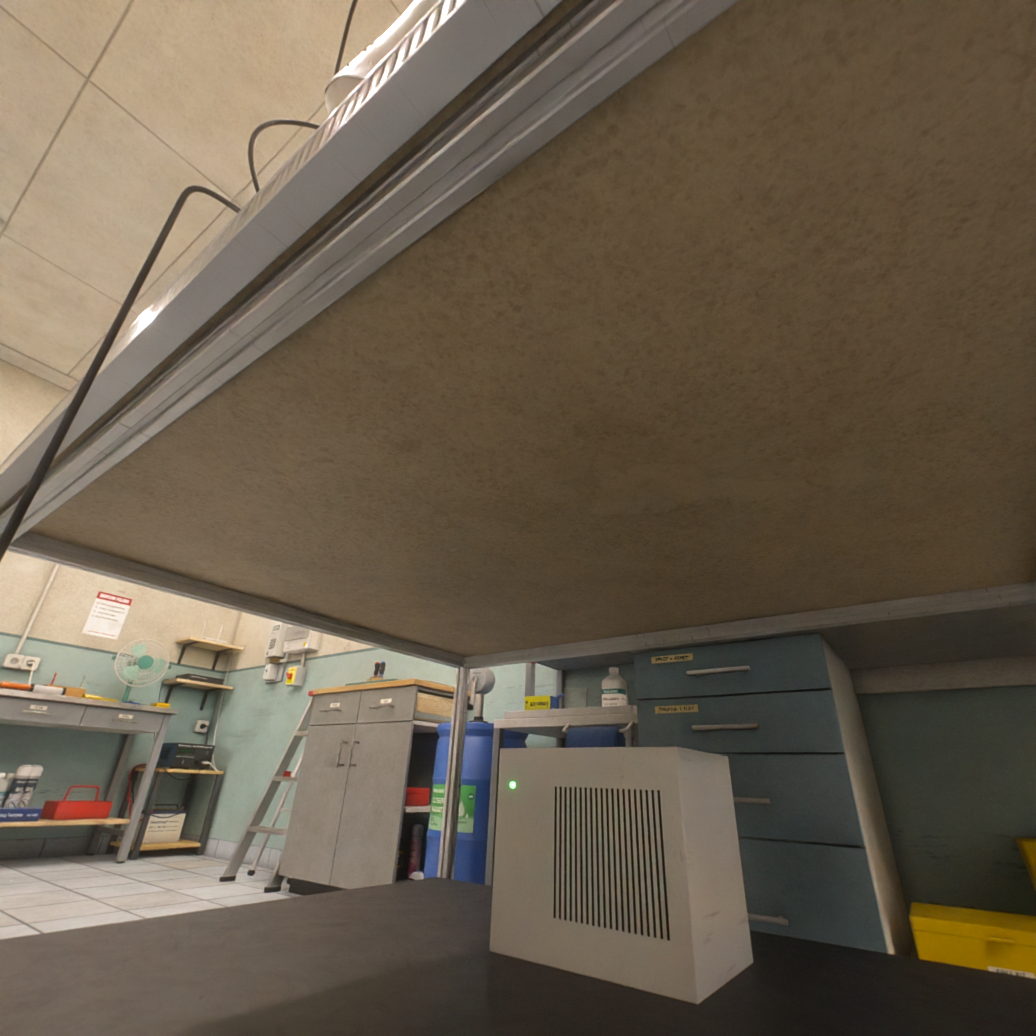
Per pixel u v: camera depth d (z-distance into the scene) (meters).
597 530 0.898
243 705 3.895
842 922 1.139
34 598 3.413
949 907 1.255
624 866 0.814
